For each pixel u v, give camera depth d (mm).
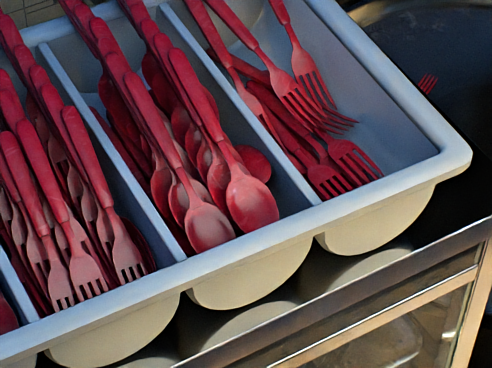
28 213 947
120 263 950
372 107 1067
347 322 1093
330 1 1107
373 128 1075
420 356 1307
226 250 908
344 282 1015
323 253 1036
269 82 1129
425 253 1051
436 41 2124
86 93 1143
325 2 1106
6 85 996
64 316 864
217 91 1056
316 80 1134
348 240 1003
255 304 998
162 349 966
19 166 956
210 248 958
